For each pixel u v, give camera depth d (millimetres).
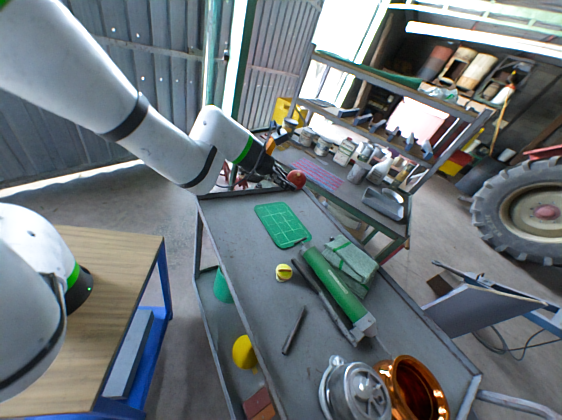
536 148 6688
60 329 266
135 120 298
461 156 4820
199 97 2110
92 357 398
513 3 3730
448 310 932
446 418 360
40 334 231
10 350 201
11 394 235
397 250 1442
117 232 613
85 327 428
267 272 608
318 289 586
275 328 495
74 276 427
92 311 452
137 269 550
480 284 1644
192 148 405
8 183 1299
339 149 1436
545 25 4091
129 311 473
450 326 1055
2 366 202
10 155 1263
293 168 1202
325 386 393
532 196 2680
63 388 357
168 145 357
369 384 340
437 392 394
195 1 1602
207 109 478
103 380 383
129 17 1346
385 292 688
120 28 1358
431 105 1208
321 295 578
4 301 183
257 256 642
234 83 2148
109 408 432
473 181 4590
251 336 449
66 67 216
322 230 840
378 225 1045
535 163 2549
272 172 605
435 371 533
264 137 1406
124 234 615
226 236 665
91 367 387
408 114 4102
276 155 1269
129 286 513
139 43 1463
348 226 2020
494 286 1673
